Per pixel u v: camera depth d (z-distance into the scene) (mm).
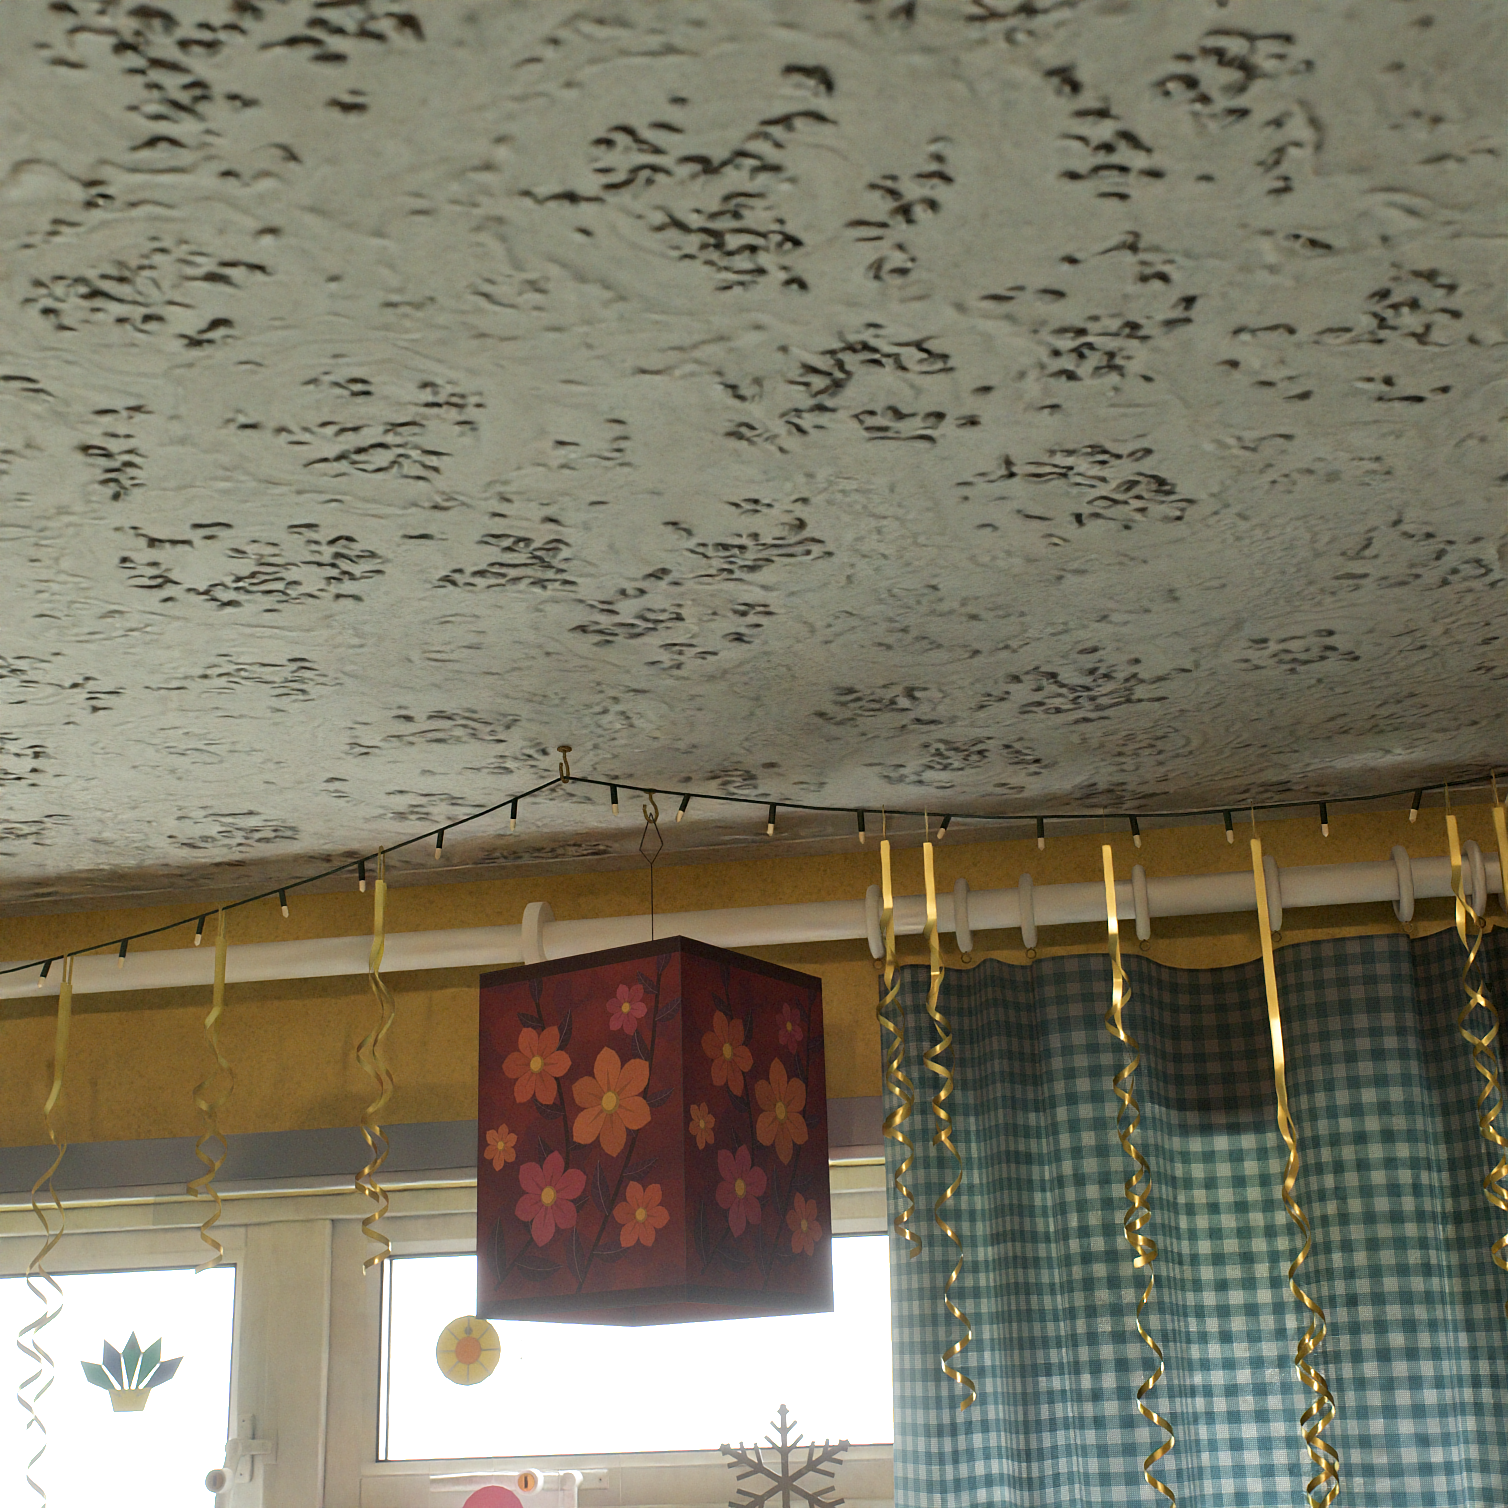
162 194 944
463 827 1882
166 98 879
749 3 833
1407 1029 1723
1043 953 1927
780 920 1868
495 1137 1665
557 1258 1602
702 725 1642
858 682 1562
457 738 1654
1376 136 931
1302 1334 1731
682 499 1258
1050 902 1831
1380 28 860
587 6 832
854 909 1860
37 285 1012
